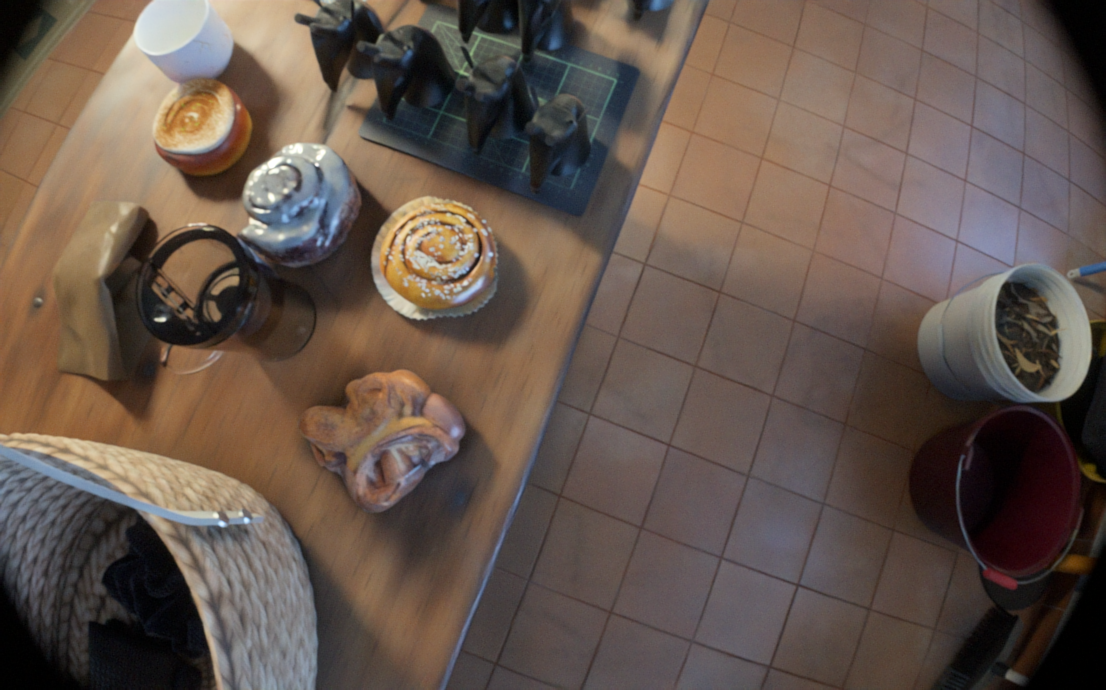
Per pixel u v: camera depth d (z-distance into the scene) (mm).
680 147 1368
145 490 283
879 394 1248
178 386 459
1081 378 991
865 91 1417
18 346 463
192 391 458
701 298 1289
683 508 1191
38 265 479
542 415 459
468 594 429
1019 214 1356
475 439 454
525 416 458
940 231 1337
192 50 465
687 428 1227
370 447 416
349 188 461
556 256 488
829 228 1331
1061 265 1327
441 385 463
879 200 1350
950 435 1116
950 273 1316
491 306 478
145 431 450
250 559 323
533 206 498
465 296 452
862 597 1153
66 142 507
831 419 1237
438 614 425
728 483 1203
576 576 1159
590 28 538
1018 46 1479
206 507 315
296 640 357
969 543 958
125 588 387
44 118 1374
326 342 469
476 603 429
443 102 514
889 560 1170
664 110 522
